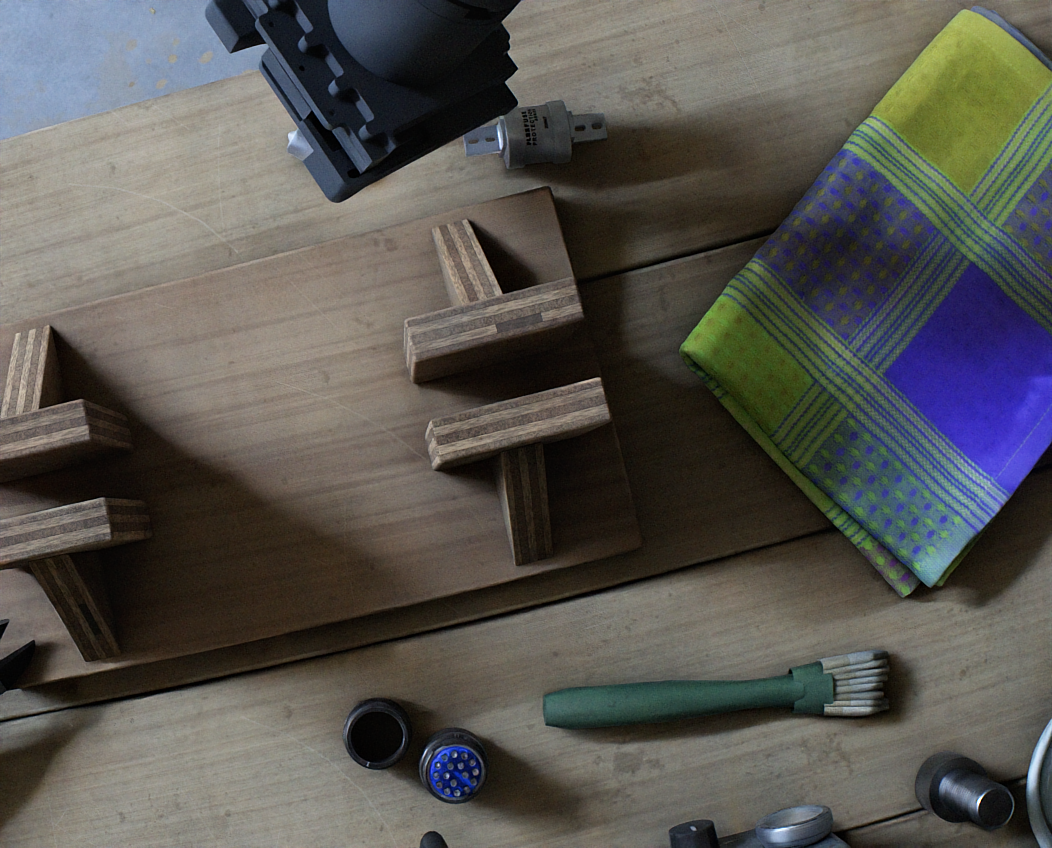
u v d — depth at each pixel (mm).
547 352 651
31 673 687
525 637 654
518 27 691
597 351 663
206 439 682
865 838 603
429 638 664
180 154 722
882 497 610
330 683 672
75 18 1699
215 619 670
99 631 663
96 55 1687
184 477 682
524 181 681
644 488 650
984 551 607
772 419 624
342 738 667
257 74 718
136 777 686
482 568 646
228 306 688
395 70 533
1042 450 589
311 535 665
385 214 695
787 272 630
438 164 692
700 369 639
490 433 560
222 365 685
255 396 680
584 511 638
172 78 1662
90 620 656
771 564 631
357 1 523
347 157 548
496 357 624
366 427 666
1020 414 599
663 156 667
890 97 633
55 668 684
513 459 588
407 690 663
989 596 604
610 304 664
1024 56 607
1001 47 611
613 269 666
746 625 630
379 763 640
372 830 658
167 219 719
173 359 691
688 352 632
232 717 680
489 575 644
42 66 1700
